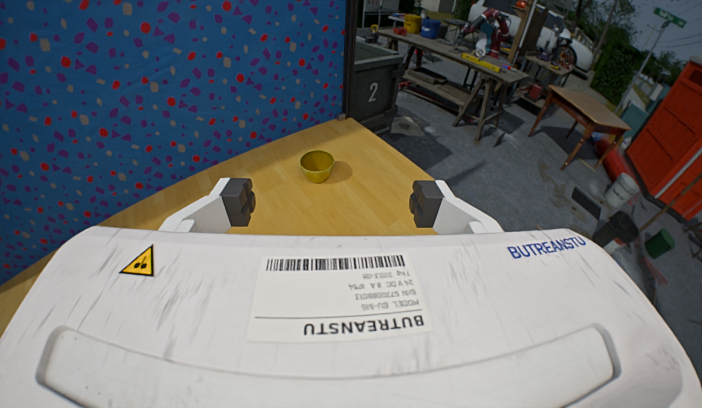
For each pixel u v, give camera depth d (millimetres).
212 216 92
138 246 56
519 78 1968
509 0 5500
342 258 59
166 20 401
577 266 56
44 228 432
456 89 2711
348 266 57
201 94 585
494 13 2008
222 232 100
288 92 760
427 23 2526
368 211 661
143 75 448
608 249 1459
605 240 1477
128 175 572
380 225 632
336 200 682
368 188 717
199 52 506
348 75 823
